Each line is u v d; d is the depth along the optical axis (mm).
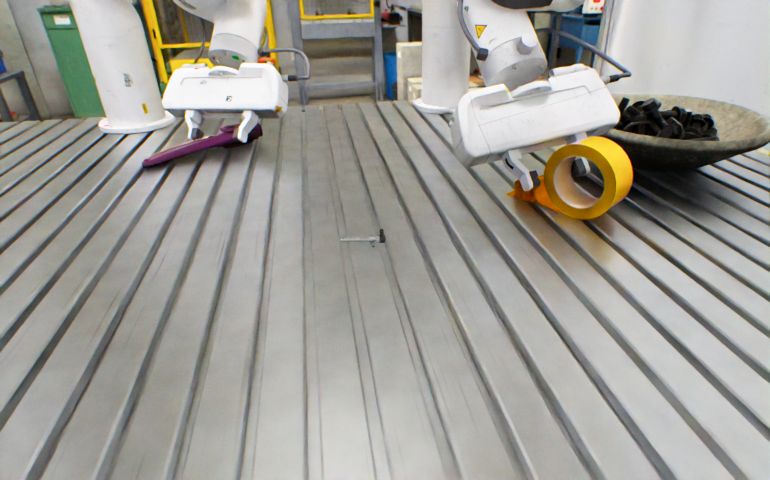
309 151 734
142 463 264
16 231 510
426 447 271
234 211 548
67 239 492
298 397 304
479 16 555
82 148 756
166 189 607
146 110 836
